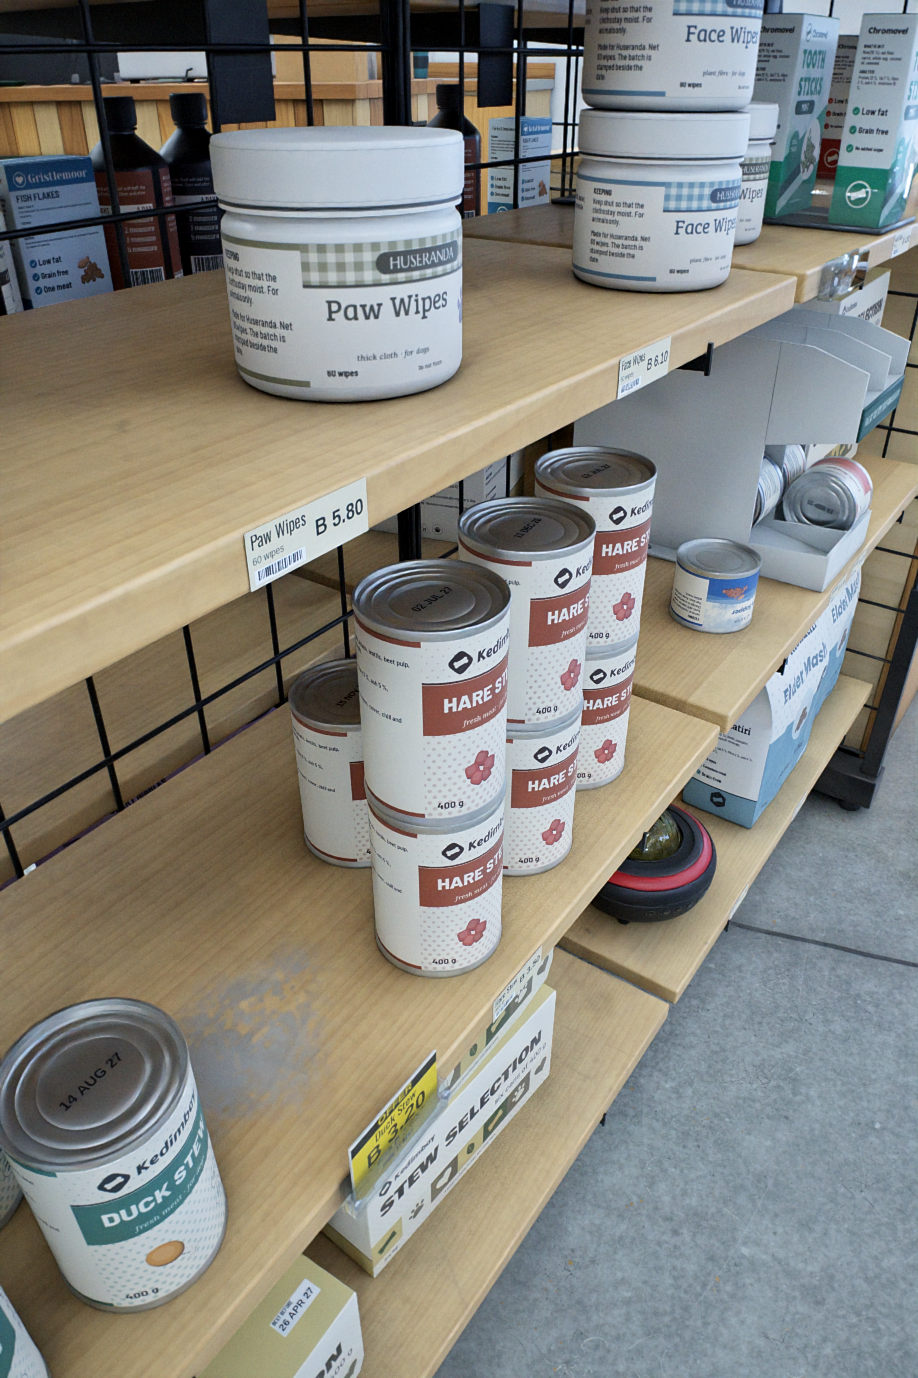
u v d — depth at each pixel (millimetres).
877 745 1410
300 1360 556
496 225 719
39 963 540
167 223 800
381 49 634
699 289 514
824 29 701
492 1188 758
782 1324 875
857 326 916
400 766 459
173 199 829
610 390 406
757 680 787
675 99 461
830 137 1006
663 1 440
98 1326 383
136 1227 358
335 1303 583
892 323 1187
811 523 970
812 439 853
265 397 356
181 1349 376
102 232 775
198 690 693
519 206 1221
